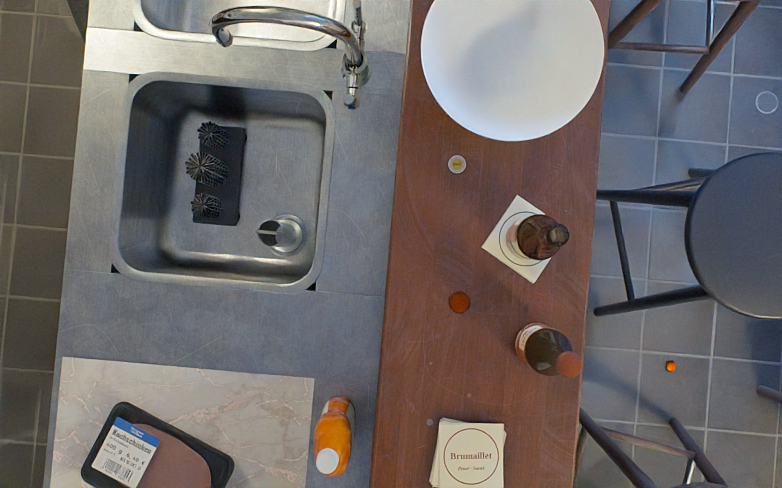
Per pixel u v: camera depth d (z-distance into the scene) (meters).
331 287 1.318
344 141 1.325
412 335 1.116
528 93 1.115
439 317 1.117
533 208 1.120
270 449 1.307
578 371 0.894
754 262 1.482
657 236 2.220
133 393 1.310
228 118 1.561
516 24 1.116
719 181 1.484
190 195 1.562
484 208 1.122
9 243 2.222
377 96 1.327
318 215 1.321
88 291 1.318
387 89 1.328
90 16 1.331
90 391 1.310
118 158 1.323
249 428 1.308
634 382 2.208
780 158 1.485
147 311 1.317
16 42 2.239
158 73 1.327
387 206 1.322
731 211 1.485
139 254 1.408
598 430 1.869
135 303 1.317
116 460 1.281
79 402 1.310
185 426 1.308
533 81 1.117
